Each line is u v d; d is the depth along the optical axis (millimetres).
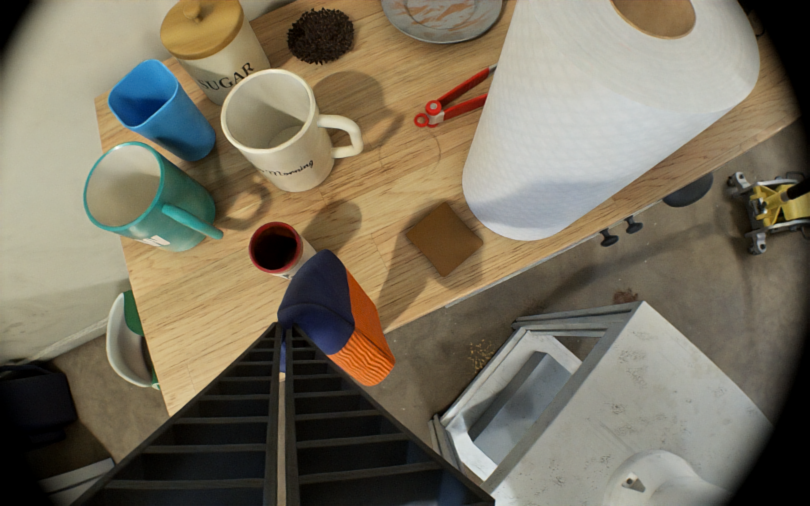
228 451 78
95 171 306
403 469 77
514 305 1224
